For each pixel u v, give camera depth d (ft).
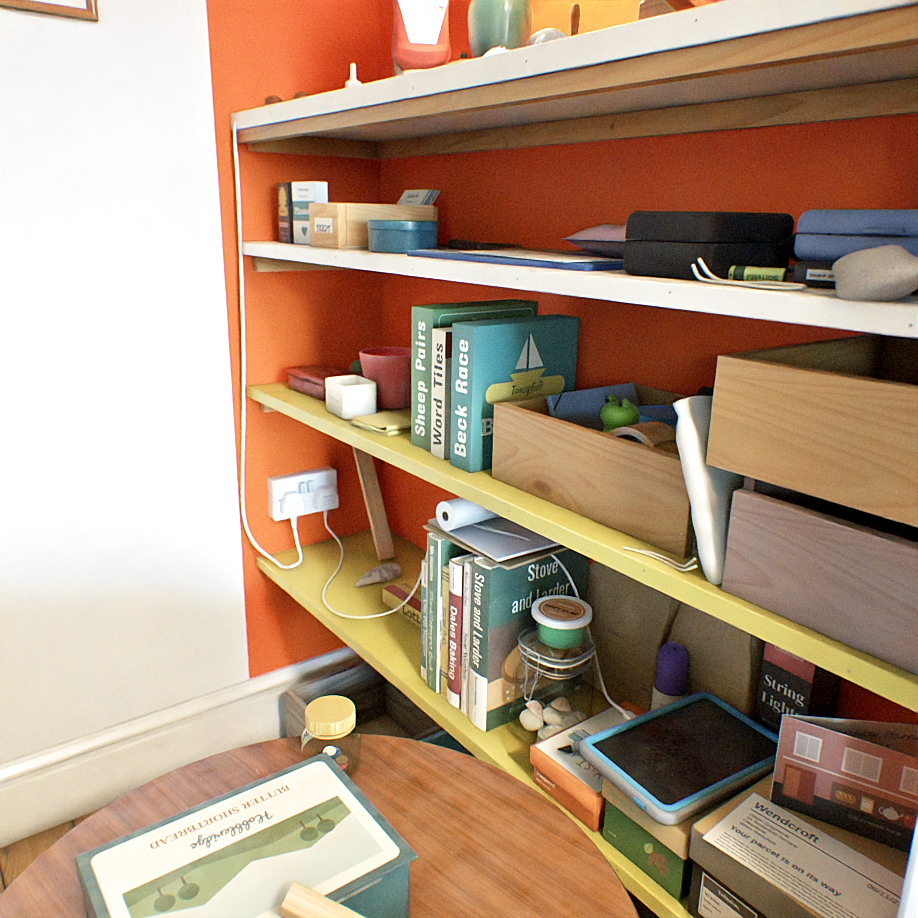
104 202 4.442
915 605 1.974
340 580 5.183
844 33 1.879
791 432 2.189
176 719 5.393
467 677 3.750
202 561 5.299
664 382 3.734
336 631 4.639
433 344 3.608
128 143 4.443
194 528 5.210
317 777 2.641
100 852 2.325
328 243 4.204
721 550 2.448
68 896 2.481
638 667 3.796
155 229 4.632
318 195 4.470
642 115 3.530
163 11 4.393
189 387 4.969
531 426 3.178
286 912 2.075
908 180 2.762
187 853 2.325
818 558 2.162
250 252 4.793
